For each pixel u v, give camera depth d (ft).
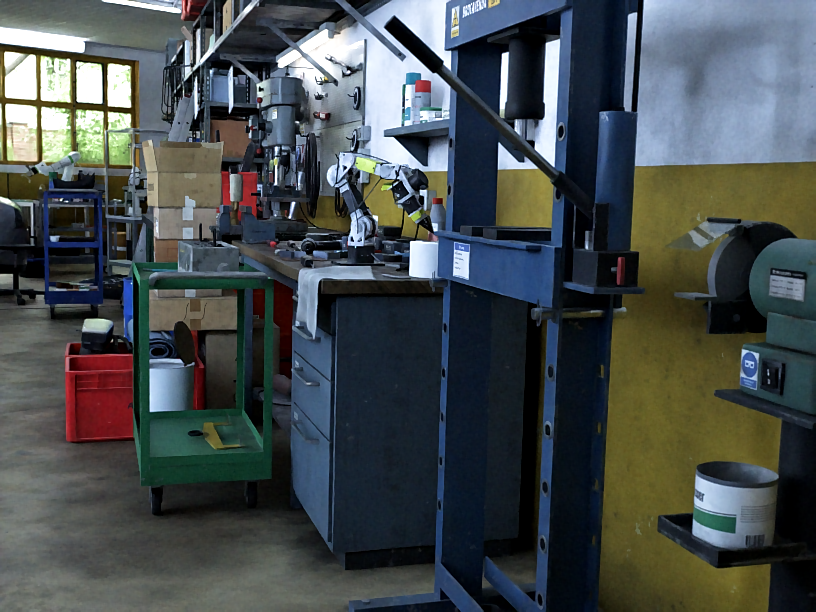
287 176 23.970
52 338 23.846
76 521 11.130
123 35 46.933
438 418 9.981
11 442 14.376
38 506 11.603
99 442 14.508
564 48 6.429
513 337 10.116
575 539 6.940
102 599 9.078
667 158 8.056
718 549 4.493
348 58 17.908
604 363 6.720
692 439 7.752
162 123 52.621
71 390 14.282
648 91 8.324
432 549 10.169
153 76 51.988
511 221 11.088
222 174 20.492
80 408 14.386
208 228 15.709
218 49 23.290
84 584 9.403
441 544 8.817
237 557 10.188
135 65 51.639
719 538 4.487
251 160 22.022
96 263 29.623
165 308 15.397
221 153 15.778
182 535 10.780
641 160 8.440
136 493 12.186
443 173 13.238
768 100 6.843
